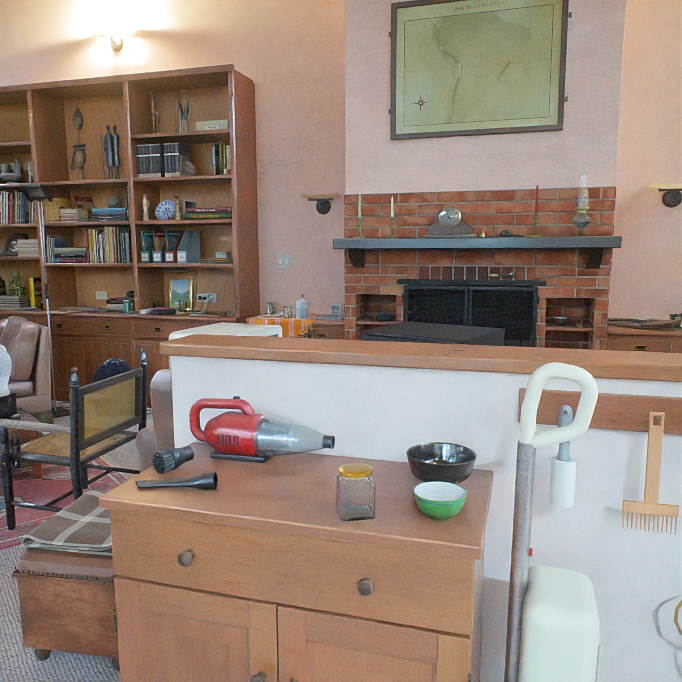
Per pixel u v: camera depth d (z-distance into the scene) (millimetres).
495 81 3858
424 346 1602
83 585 1887
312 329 4581
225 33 4937
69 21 5319
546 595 1161
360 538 1161
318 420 1603
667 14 4058
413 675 1190
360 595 1194
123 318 5049
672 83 4107
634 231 4301
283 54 4827
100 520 2078
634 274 4340
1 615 2236
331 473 1456
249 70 4925
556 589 1181
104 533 1975
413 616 1168
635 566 1429
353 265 4270
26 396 4463
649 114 4171
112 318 5100
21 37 5478
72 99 5412
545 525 1474
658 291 4312
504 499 1494
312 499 1307
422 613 1162
